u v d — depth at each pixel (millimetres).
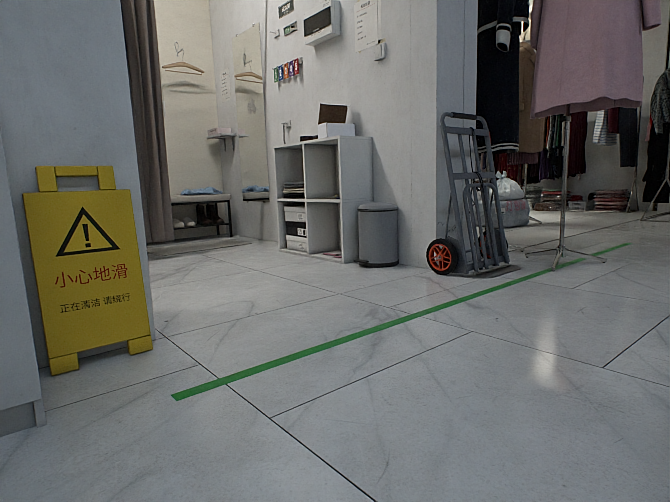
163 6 4037
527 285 2054
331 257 2886
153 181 3074
